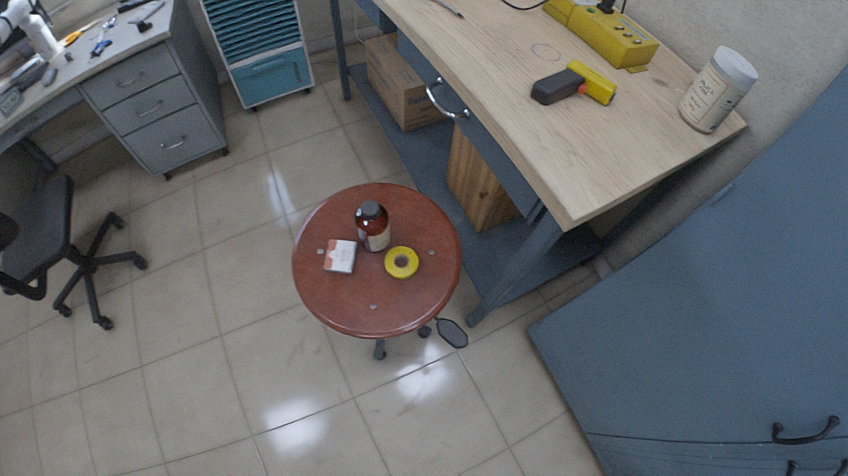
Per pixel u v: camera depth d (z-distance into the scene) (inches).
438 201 48.40
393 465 38.33
